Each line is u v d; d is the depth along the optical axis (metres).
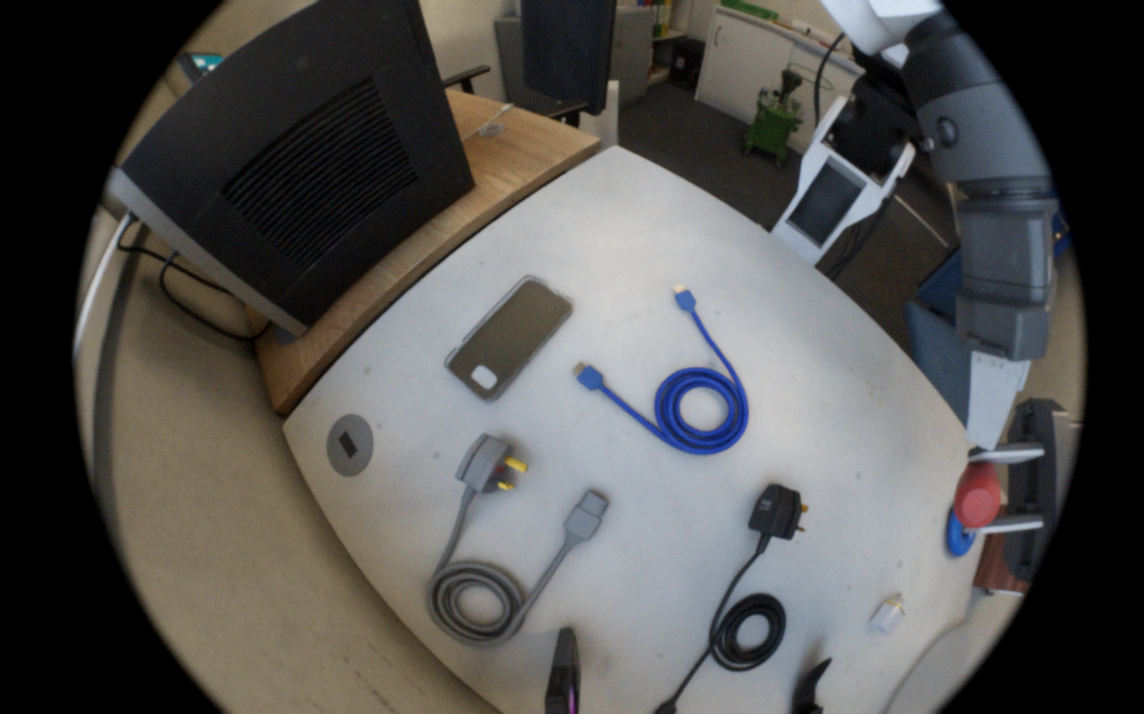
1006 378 0.066
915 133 0.245
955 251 0.504
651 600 0.252
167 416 0.144
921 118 0.074
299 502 0.272
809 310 0.364
